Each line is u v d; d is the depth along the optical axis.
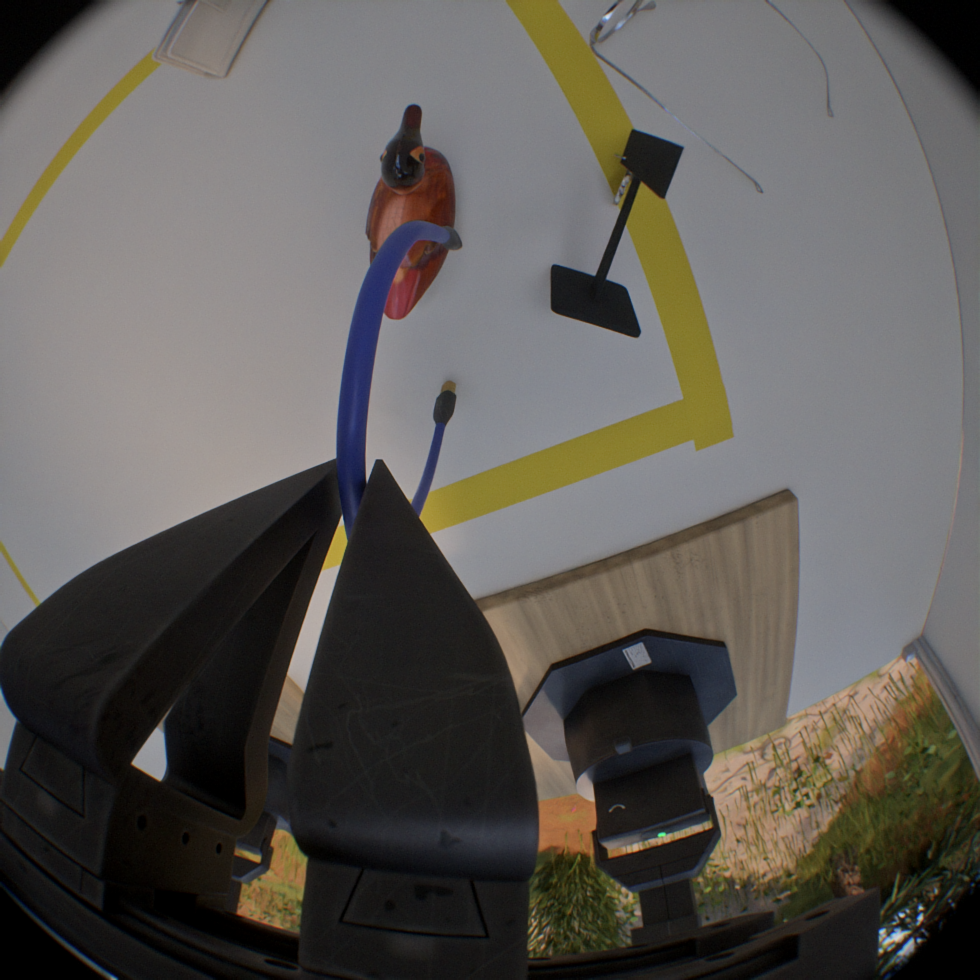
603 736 0.334
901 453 0.293
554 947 1.704
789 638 0.369
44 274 0.232
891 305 0.237
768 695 0.411
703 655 0.363
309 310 0.266
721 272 0.246
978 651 0.269
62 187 0.195
